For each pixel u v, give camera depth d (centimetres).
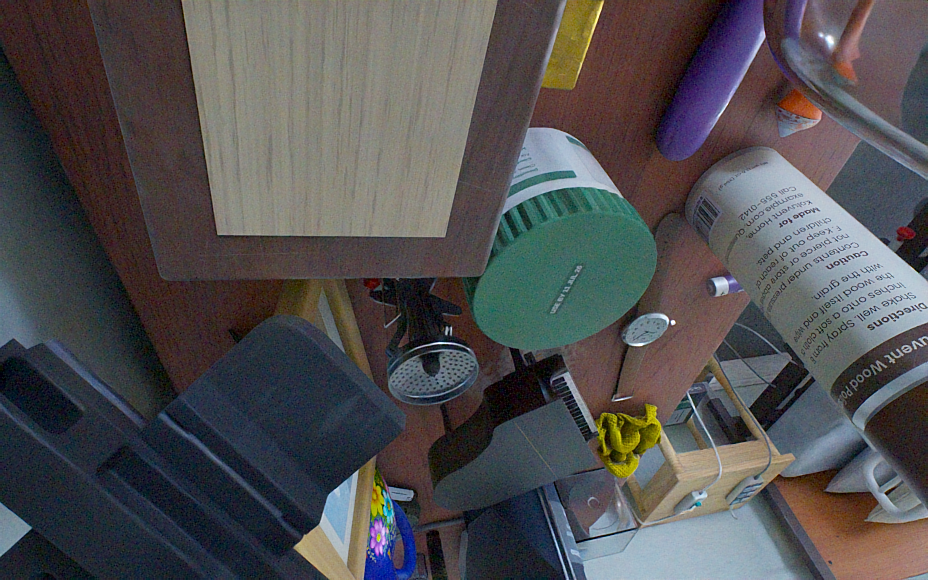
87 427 7.1
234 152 16.9
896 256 26.4
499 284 25.1
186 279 20.2
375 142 17.7
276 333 8.4
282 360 8.5
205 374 8.4
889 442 23.3
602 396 51.6
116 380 33.1
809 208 28.7
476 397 46.8
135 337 36.8
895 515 138.6
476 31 15.8
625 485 190.4
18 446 6.4
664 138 29.3
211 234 18.9
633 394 52.0
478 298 25.5
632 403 54.0
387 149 18.0
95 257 31.9
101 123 23.6
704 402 219.0
